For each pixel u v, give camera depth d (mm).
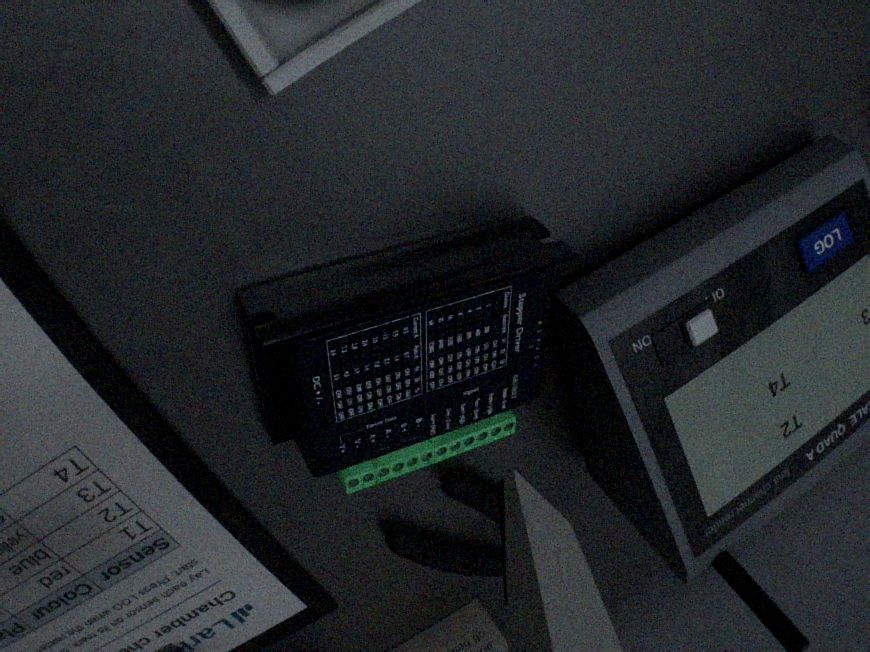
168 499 239
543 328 236
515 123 221
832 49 265
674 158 260
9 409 192
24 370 188
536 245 227
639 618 473
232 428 239
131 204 182
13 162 160
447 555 319
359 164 206
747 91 257
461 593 364
